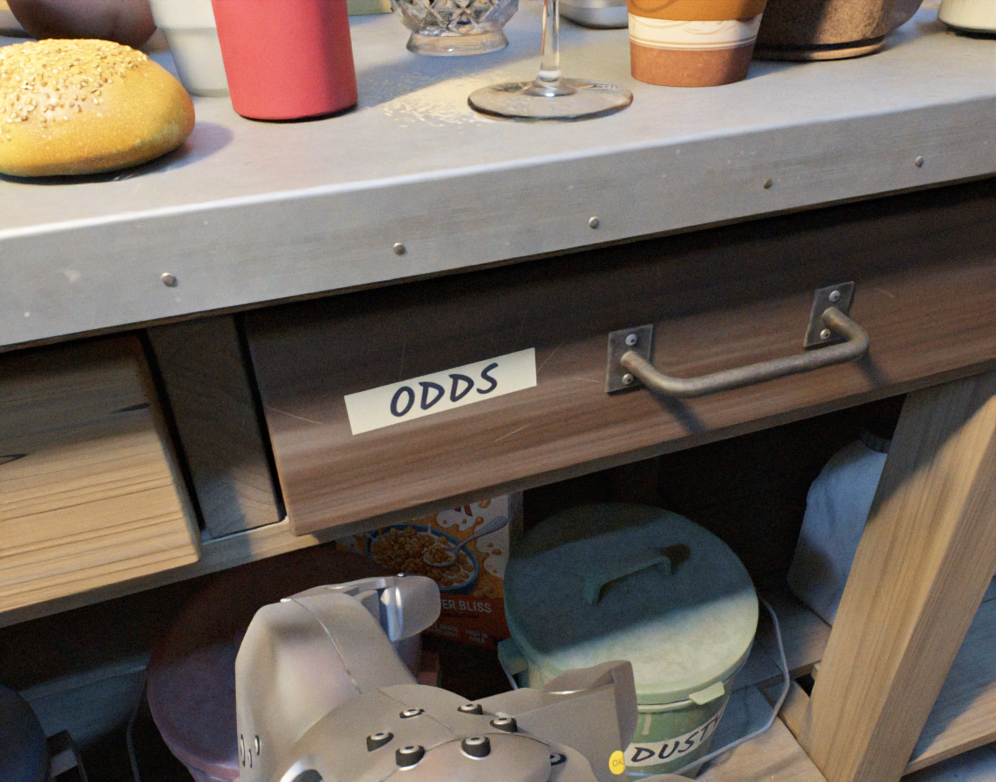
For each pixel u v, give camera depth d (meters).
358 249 0.266
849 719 0.714
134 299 0.249
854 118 0.307
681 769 0.624
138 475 0.308
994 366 0.488
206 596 0.715
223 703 0.622
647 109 0.319
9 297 0.237
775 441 1.209
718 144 0.293
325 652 0.192
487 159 0.271
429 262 0.277
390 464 0.347
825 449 1.189
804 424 1.244
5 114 0.244
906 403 0.573
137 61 0.268
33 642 0.930
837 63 0.380
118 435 0.297
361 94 0.356
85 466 0.299
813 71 0.367
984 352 0.451
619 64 0.393
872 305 0.399
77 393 0.283
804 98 0.325
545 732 0.202
